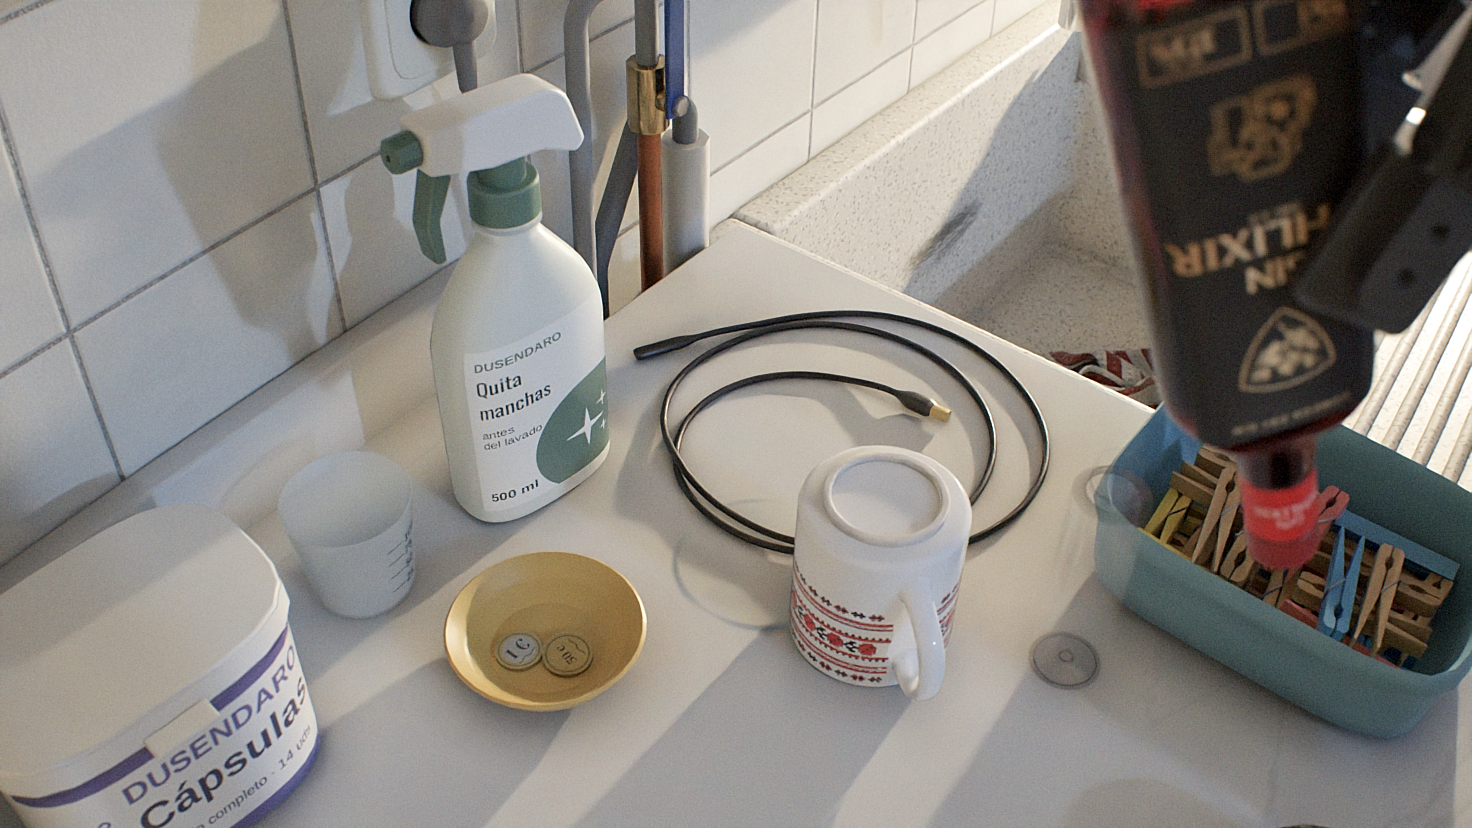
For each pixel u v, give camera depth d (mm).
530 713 619
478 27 662
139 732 481
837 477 618
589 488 729
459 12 647
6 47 490
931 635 587
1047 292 1438
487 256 620
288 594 666
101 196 561
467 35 659
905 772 602
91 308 581
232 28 581
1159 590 641
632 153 848
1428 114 246
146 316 611
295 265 678
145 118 563
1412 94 291
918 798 592
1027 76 1257
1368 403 946
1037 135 1341
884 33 1083
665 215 897
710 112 930
